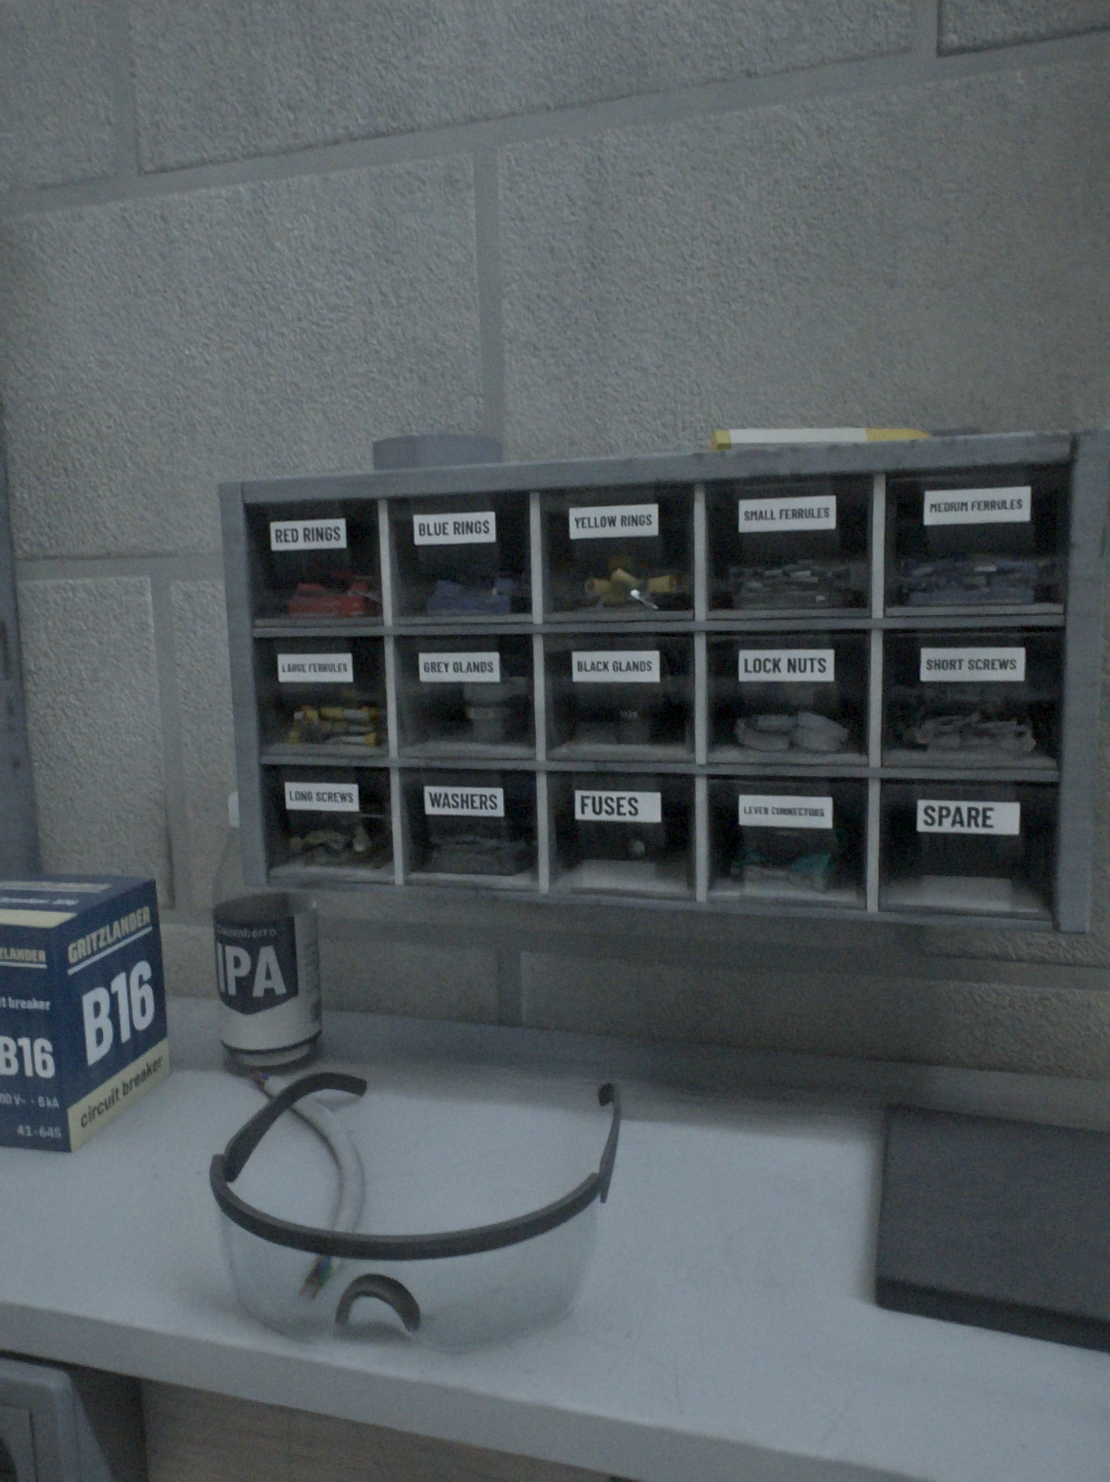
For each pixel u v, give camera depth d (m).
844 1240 0.405
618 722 0.460
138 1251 0.408
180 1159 0.476
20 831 0.685
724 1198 0.435
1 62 0.633
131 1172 0.466
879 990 0.564
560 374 0.567
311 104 0.585
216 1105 0.526
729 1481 0.313
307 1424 0.402
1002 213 0.501
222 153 0.603
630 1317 0.364
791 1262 0.392
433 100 0.566
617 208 0.548
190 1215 0.431
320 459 0.611
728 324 0.541
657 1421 0.318
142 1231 0.421
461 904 0.624
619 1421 0.321
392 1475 0.395
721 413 0.547
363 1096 0.533
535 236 0.561
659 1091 0.531
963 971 0.552
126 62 0.612
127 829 0.680
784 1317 0.363
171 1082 0.553
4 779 0.683
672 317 0.548
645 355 0.554
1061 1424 0.313
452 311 0.579
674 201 0.540
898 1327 0.356
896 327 0.520
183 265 0.618
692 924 0.588
